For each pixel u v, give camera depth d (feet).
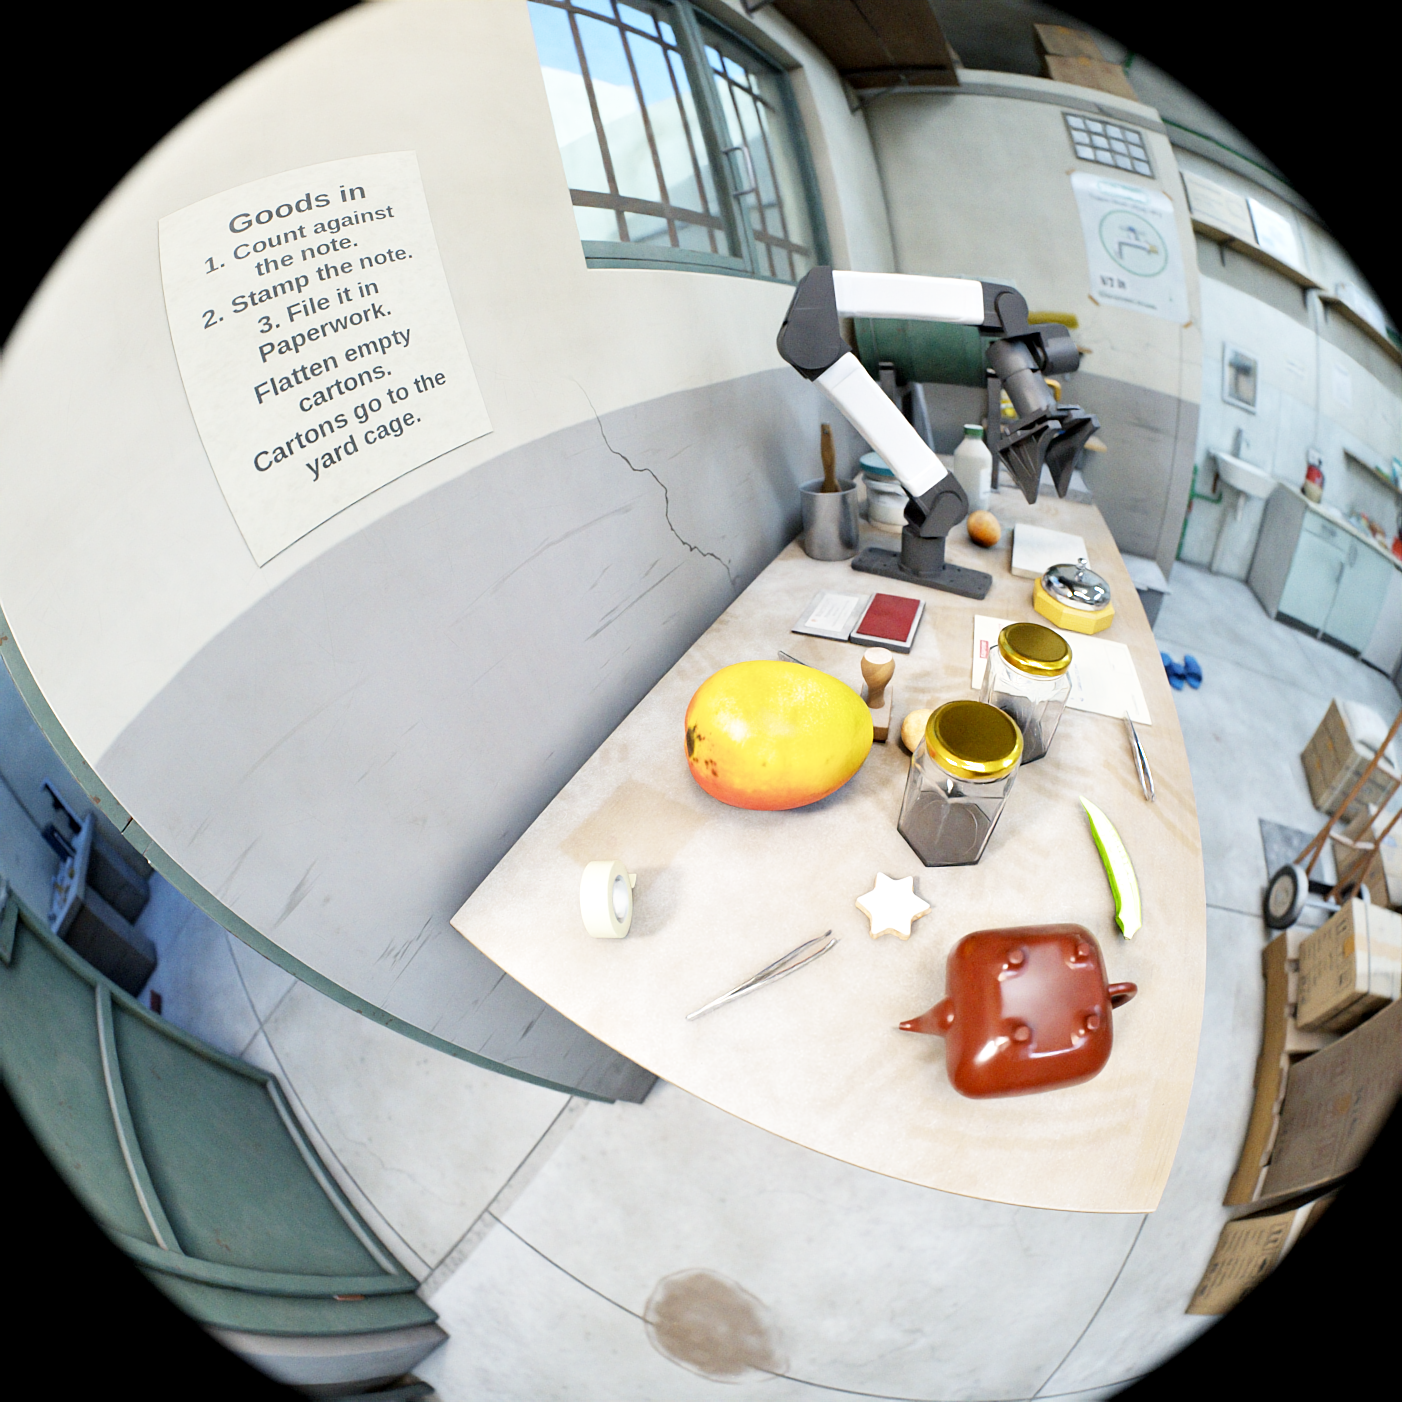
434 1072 3.066
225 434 0.488
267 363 0.496
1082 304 3.001
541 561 1.293
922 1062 0.745
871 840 1.164
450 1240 1.863
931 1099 0.682
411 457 0.866
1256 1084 1.224
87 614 0.331
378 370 0.712
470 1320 1.248
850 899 1.058
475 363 0.906
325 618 0.808
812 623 1.896
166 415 0.358
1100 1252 0.994
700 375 1.650
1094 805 1.026
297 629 0.756
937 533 1.832
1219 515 5.881
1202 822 3.289
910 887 1.015
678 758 1.496
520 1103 2.880
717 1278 1.722
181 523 0.473
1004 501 2.736
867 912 1.009
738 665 1.192
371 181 0.414
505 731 1.327
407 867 1.103
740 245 1.828
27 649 0.206
